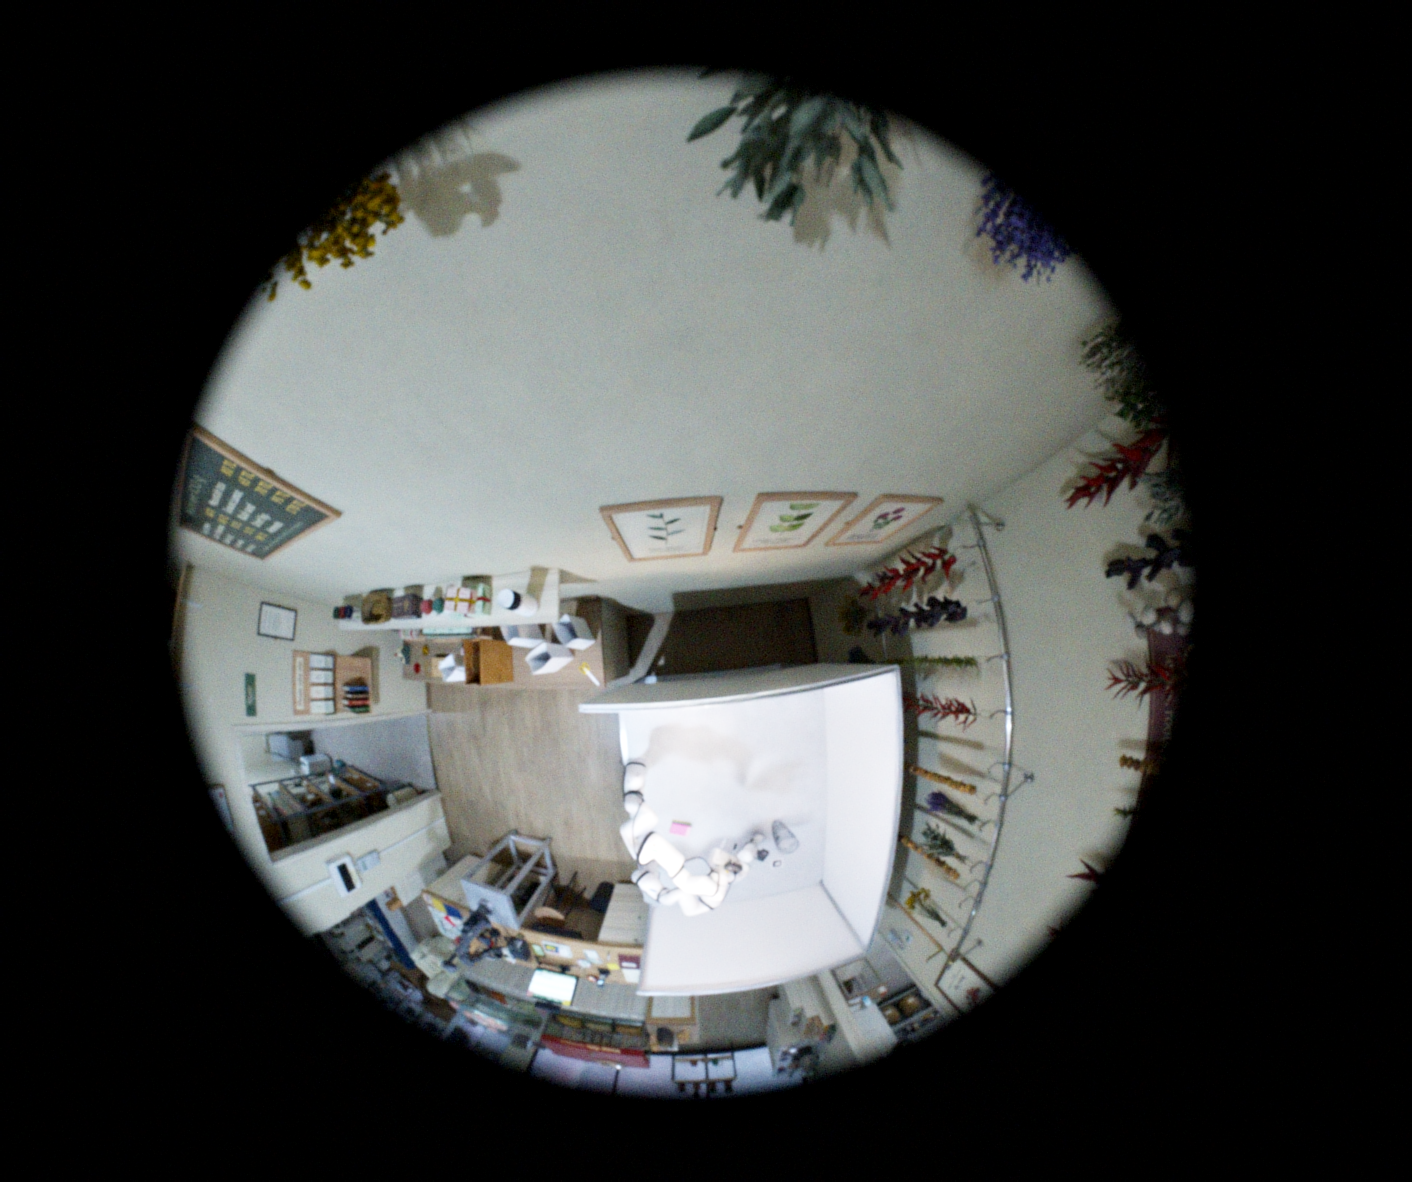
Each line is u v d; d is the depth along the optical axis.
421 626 1.007
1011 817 0.387
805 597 2.470
